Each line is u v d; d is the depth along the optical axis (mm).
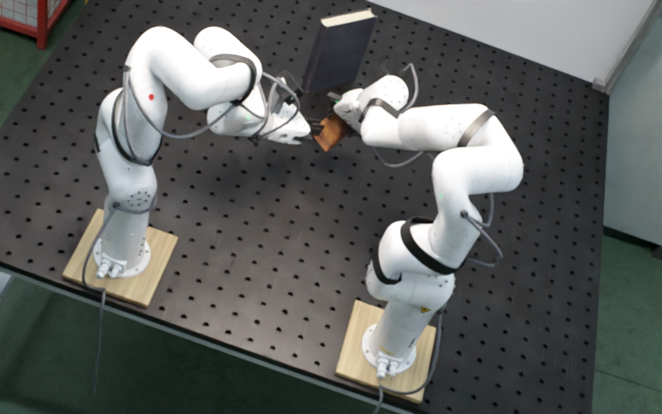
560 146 2697
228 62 1745
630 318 3346
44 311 2808
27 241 2075
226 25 2684
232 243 2208
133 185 1841
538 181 2585
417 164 2513
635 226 3455
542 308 2310
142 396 2716
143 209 1916
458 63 2817
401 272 1851
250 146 2410
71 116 2329
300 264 2217
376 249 1840
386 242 1794
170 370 2790
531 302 2313
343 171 2433
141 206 1898
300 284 2182
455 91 2734
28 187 2166
